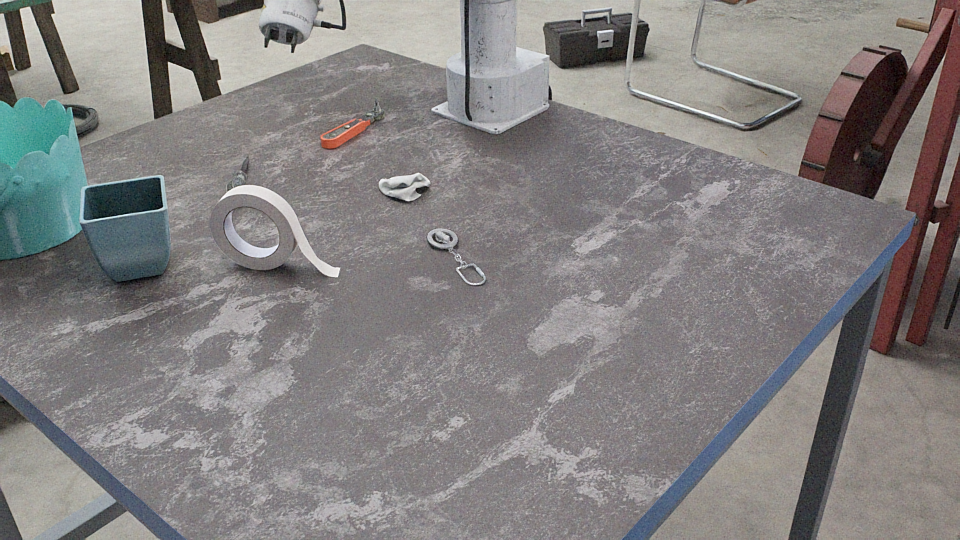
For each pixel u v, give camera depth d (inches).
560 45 145.04
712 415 31.95
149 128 52.95
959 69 70.16
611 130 51.89
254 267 40.07
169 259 40.95
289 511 28.49
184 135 52.06
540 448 30.71
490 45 50.67
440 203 44.97
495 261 40.49
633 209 44.25
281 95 56.83
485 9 49.58
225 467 30.11
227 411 32.42
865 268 39.67
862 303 45.69
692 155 49.11
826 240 41.66
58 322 37.01
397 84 58.09
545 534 27.62
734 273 39.46
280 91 57.38
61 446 32.66
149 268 39.13
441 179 47.10
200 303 38.04
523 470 29.87
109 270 38.44
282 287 38.96
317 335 36.10
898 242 42.77
